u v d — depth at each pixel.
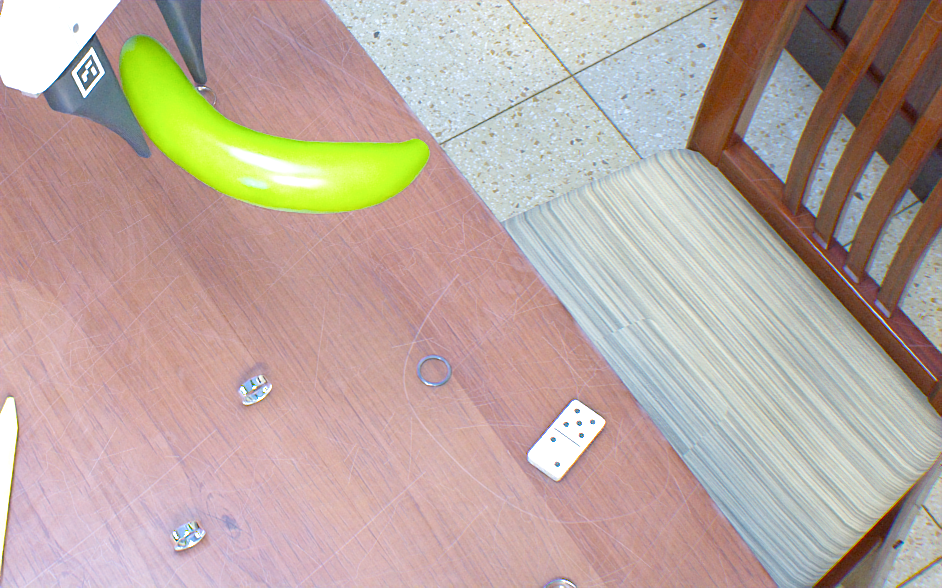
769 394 1.460
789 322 1.494
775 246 1.536
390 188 1.023
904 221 2.085
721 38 2.225
